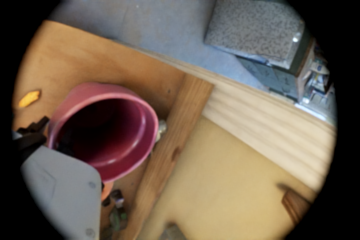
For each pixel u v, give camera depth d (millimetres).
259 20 1049
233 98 310
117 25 934
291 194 200
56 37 176
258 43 1084
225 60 1875
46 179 69
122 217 429
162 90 346
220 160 336
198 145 383
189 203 391
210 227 338
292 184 230
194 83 343
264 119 259
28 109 193
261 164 272
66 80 213
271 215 247
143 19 1017
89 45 209
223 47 1334
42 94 199
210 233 336
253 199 276
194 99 340
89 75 232
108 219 483
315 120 230
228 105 315
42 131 132
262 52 1071
